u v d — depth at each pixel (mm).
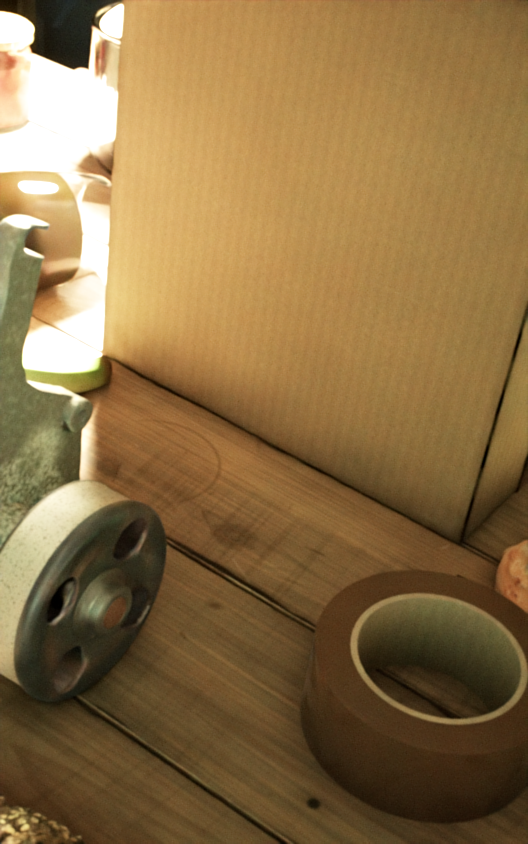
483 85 610
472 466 712
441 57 617
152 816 572
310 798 590
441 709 646
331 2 640
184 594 686
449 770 565
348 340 726
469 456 710
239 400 798
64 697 605
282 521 743
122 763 594
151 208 773
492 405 686
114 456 773
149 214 776
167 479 762
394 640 650
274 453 793
